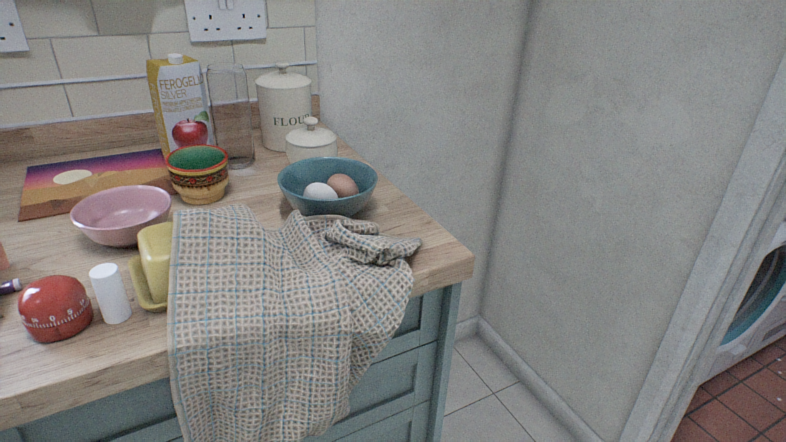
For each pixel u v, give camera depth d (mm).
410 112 1281
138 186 728
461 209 1542
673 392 1173
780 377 1752
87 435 583
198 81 805
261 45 1016
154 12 900
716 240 989
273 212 781
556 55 1266
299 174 800
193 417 580
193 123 826
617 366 1310
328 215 716
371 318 621
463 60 1286
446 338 797
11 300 580
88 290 601
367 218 778
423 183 1416
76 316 530
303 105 954
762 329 1742
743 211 934
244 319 564
